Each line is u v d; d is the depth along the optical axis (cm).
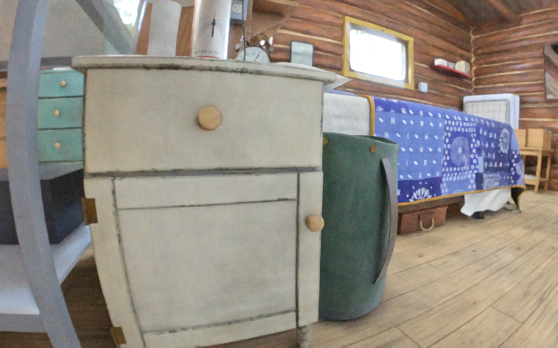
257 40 118.2
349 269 64.0
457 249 115.6
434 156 125.8
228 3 40.5
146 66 33.2
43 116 119.6
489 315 64.7
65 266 40.1
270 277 47.5
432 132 123.2
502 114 301.0
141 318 37.1
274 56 234.9
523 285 77.8
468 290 79.9
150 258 37.4
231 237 43.4
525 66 292.9
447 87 346.4
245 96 41.0
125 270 35.2
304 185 47.6
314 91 46.2
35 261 26.2
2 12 34.9
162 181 36.7
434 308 71.8
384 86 294.4
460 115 134.5
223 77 39.0
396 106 112.3
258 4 81.6
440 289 82.3
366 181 62.7
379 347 57.0
